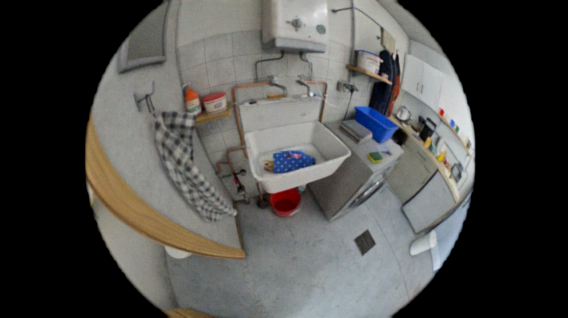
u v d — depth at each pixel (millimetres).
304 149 966
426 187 655
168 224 219
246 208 1262
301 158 797
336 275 685
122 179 93
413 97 885
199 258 763
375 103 882
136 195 131
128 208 89
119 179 82
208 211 562
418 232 636
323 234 1036
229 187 1127
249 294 566
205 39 325
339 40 501
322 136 880
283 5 192
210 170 820
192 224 369
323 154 896
